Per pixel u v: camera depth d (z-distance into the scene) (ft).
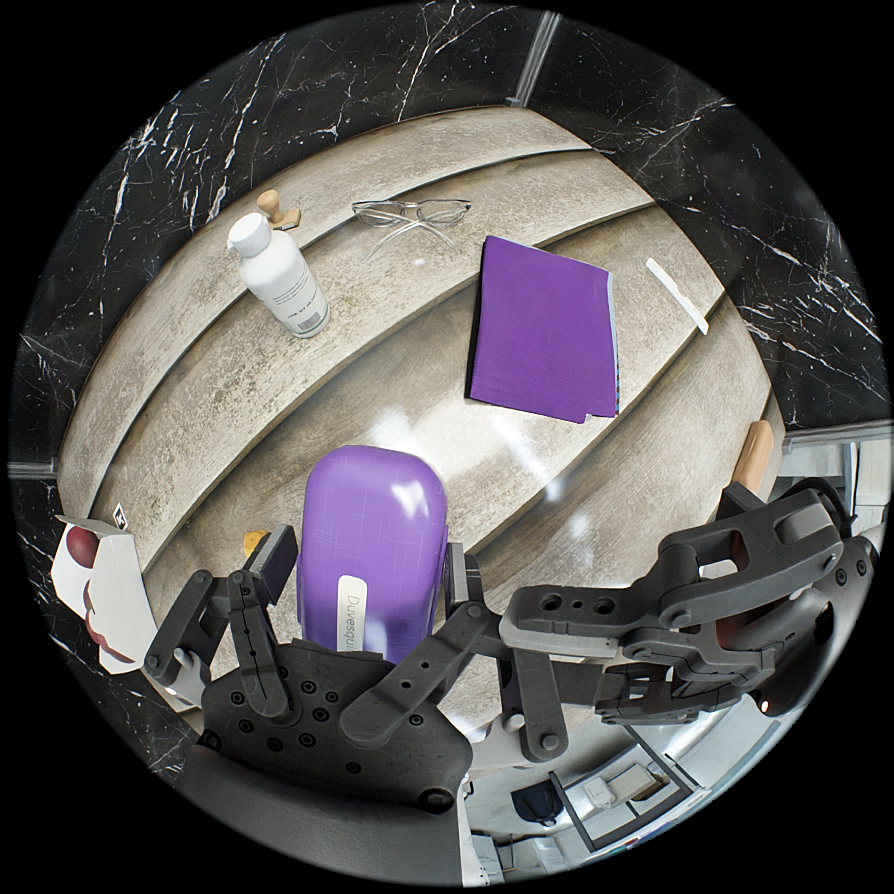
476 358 1.004
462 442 1.061
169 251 0.921
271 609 0.957
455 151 1.149
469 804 2.985
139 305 0.935
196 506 0.947
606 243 1.185
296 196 1.054
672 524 1.131
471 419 1.068
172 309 0.966
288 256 0.615
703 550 0.190
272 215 0.925
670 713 0.190
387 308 1.063
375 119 1.039
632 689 0.314
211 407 0.977
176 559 0.915
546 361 1.062
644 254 1.211
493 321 1.015
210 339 0.987
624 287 1.173
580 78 0.685
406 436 1.045
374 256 1.070
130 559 0.804
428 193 1.112
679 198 1.087
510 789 3.101
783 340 1.008
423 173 1.119
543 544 1.069
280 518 0.987
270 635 0.265
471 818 2.919
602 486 1.102
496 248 1.046
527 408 1.074
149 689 0.702
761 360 1.300
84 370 0.797
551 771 3.182
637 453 1.126
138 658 0.564
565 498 1.085
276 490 0.991
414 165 1.119
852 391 0.467
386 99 0.893
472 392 1.005
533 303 1.072
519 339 1.056
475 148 1.163
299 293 0.755
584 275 1.100
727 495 0.367
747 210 0.673
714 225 1.007
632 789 1.855
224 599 0.284
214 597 0.277
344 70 0.519
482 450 1.066
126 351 0.919
